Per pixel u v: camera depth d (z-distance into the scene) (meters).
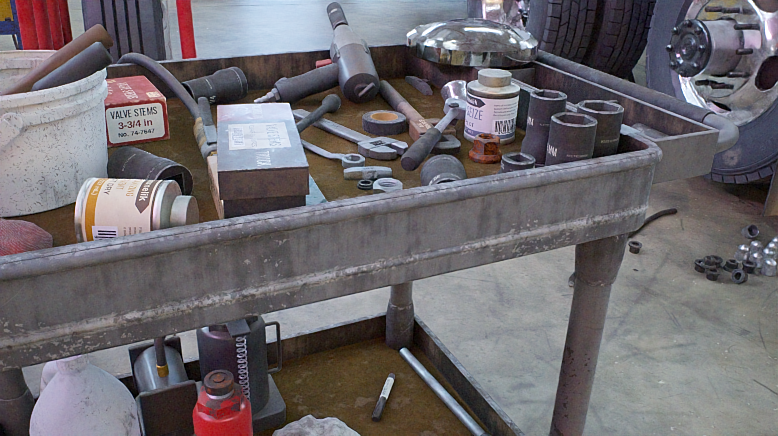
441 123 0.986
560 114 0.827
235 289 0.652
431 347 1.504
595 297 0.916
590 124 0.795
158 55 2.734
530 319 2.017
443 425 1.343
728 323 2.024
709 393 1.740
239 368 1.247
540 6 3.274
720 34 2.492
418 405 1.392
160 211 0.649
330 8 1.318
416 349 1.559
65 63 0.787
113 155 0.818
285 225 0.640
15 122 0.710
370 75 1.141
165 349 1.290
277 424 1.325
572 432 1.017
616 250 0.881
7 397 1.208
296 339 1.494
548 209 0.783
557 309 2.068
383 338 1.592
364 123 1.054
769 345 1.930
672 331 1.980
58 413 1.012
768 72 2.477
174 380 1.211
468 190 0.716
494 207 0.747
